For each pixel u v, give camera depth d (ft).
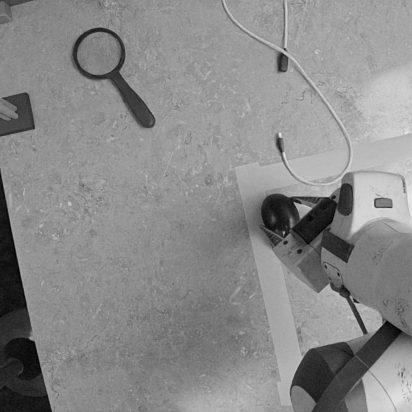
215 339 2.060
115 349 2.059
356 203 1.233
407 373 0.984
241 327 2.062
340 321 2.063
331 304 2.064
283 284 2.065
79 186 2.077
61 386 2.055
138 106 2.027
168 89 2.088
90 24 2.095
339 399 0.946
